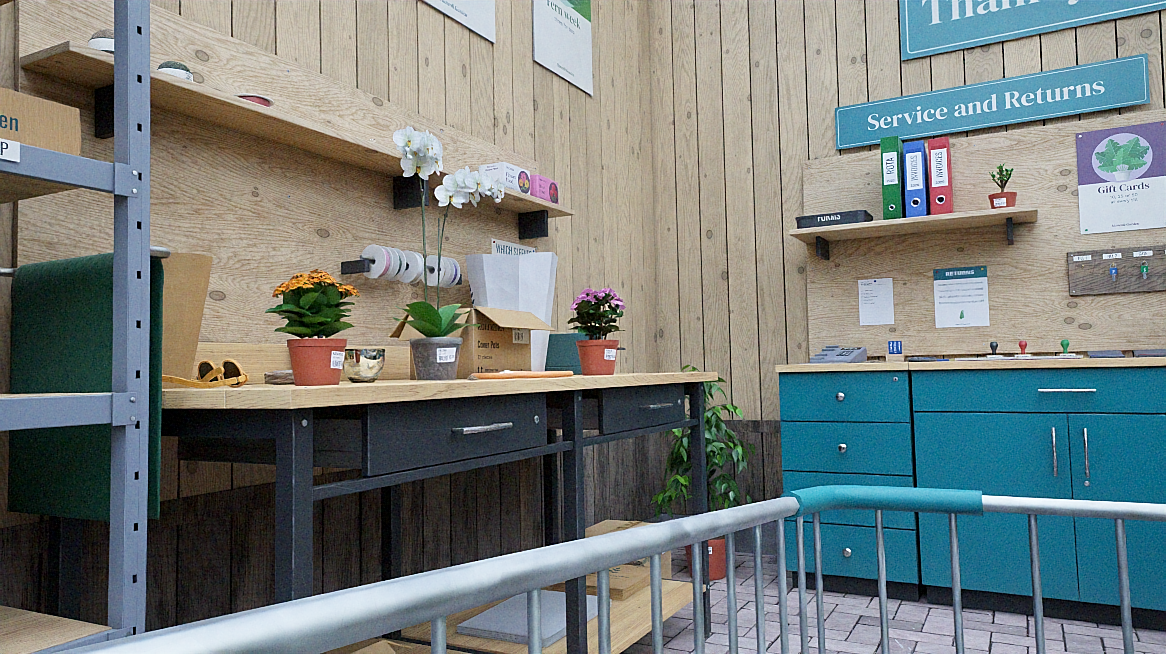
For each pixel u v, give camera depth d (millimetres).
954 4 3645
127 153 1229
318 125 2017
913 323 3663
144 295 1240
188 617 1851
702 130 4205
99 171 1194
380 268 2268
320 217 2224
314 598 131
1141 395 2785
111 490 1215
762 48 4071
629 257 4019
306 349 1446
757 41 4085
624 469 3859
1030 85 3477
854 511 3210
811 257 3890
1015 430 2957
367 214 2384
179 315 1545
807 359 3903
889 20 3787
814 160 3902
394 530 2305
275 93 2110
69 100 1655
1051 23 3463
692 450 2814
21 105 1177
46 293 1431
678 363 4218
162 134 1828
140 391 1227
